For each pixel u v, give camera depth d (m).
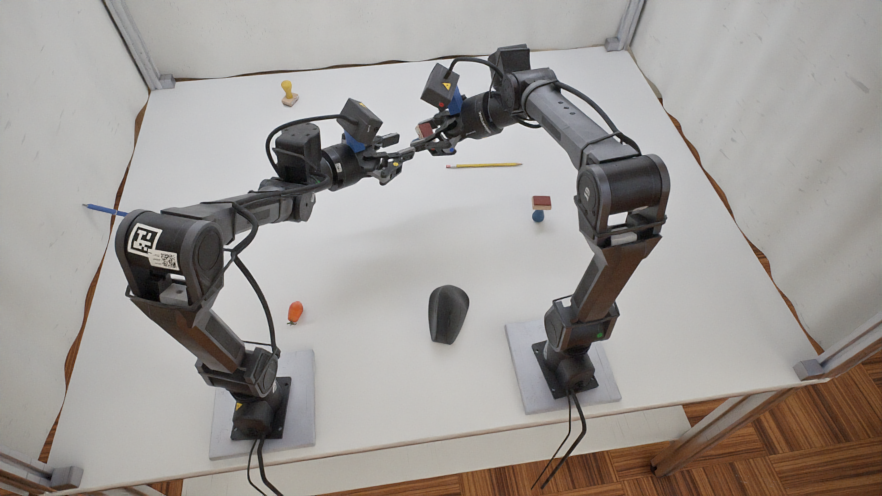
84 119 1.049
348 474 1.283
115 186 1.152
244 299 0.994
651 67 1.380
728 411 1.131
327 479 1.276
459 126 0.922
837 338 0.903
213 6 1.256
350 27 1.354
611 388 0.874
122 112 1.224
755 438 1.565
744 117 1.060
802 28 0.896
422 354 0.928
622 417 1.368
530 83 0.763
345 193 1.156
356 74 1.412
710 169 1.186
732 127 1.095
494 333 0.953
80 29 1.090
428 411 0.868
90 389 0.889
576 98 1.354
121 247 0.522
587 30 1.454
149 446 0.833
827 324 0.912
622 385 0.895
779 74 0.959
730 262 1.048
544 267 1.040
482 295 1.001
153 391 0.887
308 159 0.814
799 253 0.951
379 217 1.115
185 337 0.591
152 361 0.919
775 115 0.985
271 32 1.335
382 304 0.988
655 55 1.354
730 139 1.109
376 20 1.347
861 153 0.822
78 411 0.866
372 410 0.868
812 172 0.908
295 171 0.826
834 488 1.483
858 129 0.817
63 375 0.899
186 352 0.929
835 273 0.887
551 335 0.801
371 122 0.843
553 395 0.862
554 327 0.781
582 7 1.391
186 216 0.554
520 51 0.842
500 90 0.833
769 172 1.002
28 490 0.766
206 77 1.398
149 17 1.263
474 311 0.980
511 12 1.377
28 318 0.836
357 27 1.354
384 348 0.935
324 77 1.404
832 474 1.505
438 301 0.918
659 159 0.582
